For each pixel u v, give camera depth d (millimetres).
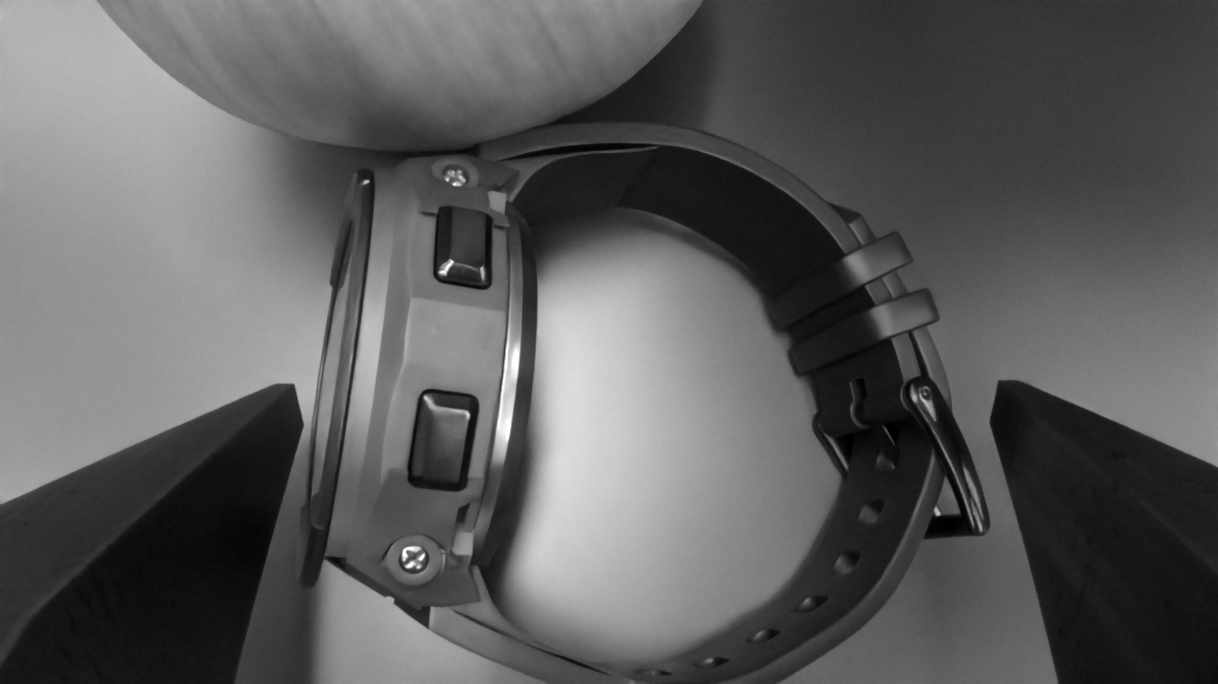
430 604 84
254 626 119
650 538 124
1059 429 86
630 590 123
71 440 121
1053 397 96
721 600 123
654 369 129
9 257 125
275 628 119
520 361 82
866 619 99
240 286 127
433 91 80
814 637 97
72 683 58
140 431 122
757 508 126
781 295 123
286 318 127
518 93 85
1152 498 69
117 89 131
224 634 84
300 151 131
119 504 72
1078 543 80
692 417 128
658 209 124
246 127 131
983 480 129
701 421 128
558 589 122
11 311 124
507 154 98
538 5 74
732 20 139
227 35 73
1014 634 125
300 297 127
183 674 75
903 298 107
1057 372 132
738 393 129
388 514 78
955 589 125
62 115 130
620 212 132
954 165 137
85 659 60
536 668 87
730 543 125
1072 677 79
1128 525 71
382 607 120
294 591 120
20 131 129
